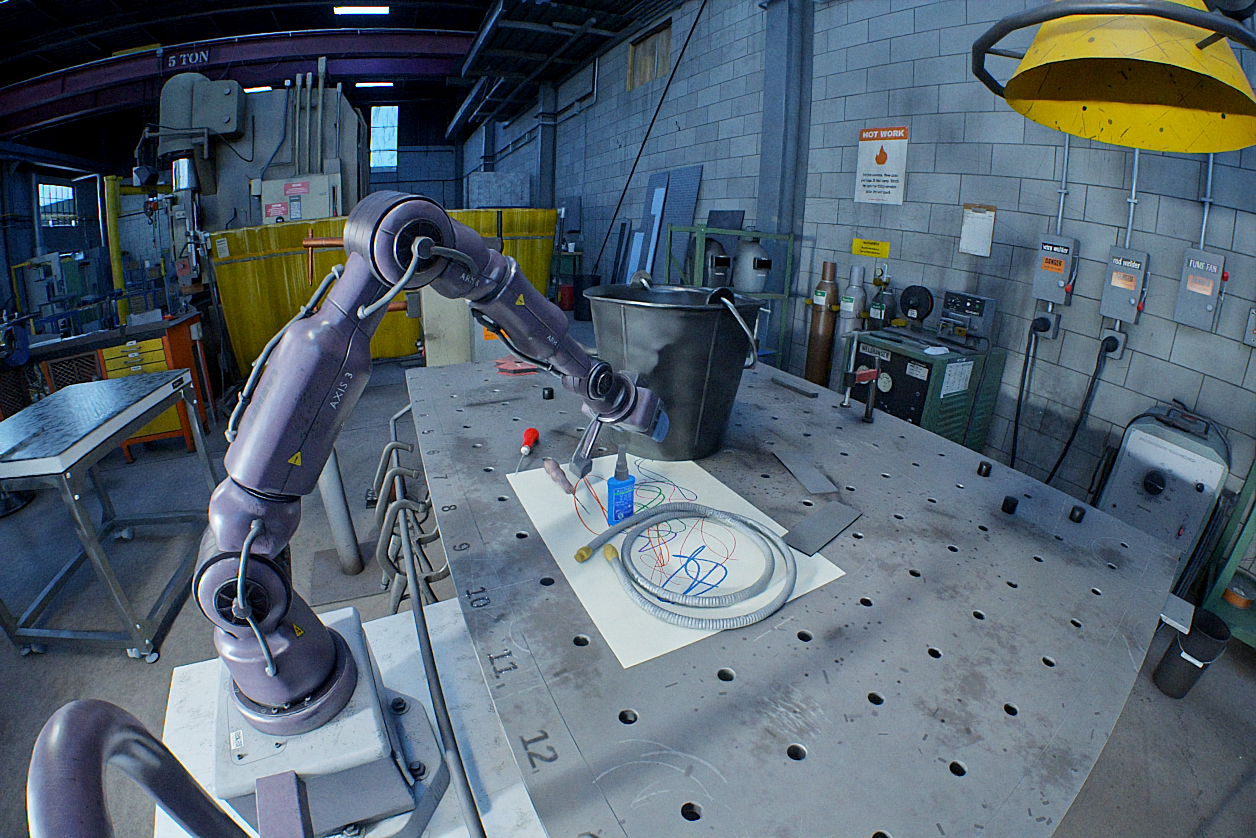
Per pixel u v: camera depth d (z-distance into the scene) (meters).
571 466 0.662
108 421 1.028
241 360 3.233
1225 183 1.216
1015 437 2.267
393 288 0.320
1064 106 0.439
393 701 0.496
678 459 0.832
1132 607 0.453
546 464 0.758
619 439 0.858
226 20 6.960
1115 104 0.399
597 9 5.128
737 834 0.276
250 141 3.050
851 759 0.330
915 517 0.684
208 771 0.380
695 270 2.734
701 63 4.431
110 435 1.033
